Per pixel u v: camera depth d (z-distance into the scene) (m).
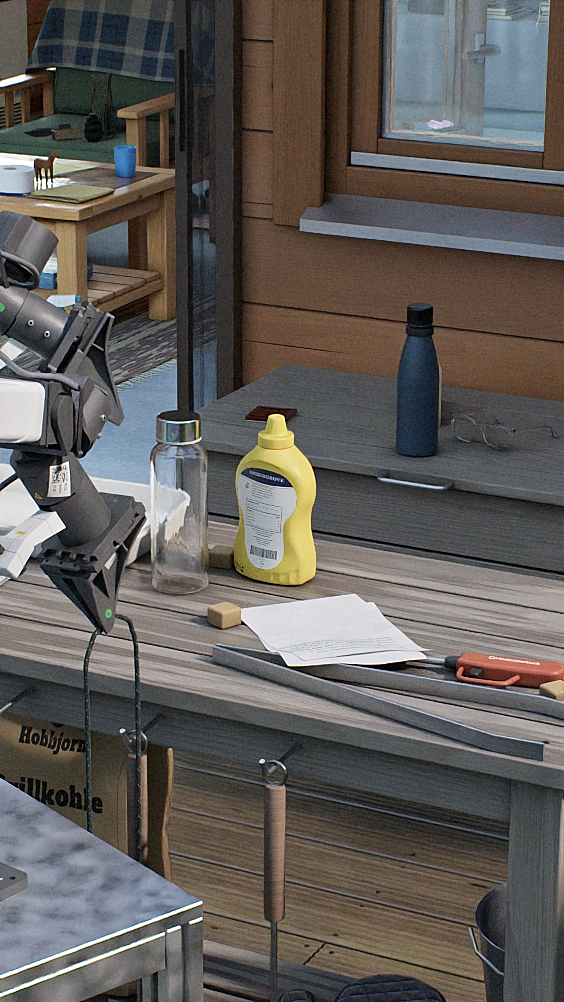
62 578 2.338
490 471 4.060
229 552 2.775
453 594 2.714
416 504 4.102
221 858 3.918
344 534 4.184
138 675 2.433
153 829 2.922
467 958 3.611
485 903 3.250
